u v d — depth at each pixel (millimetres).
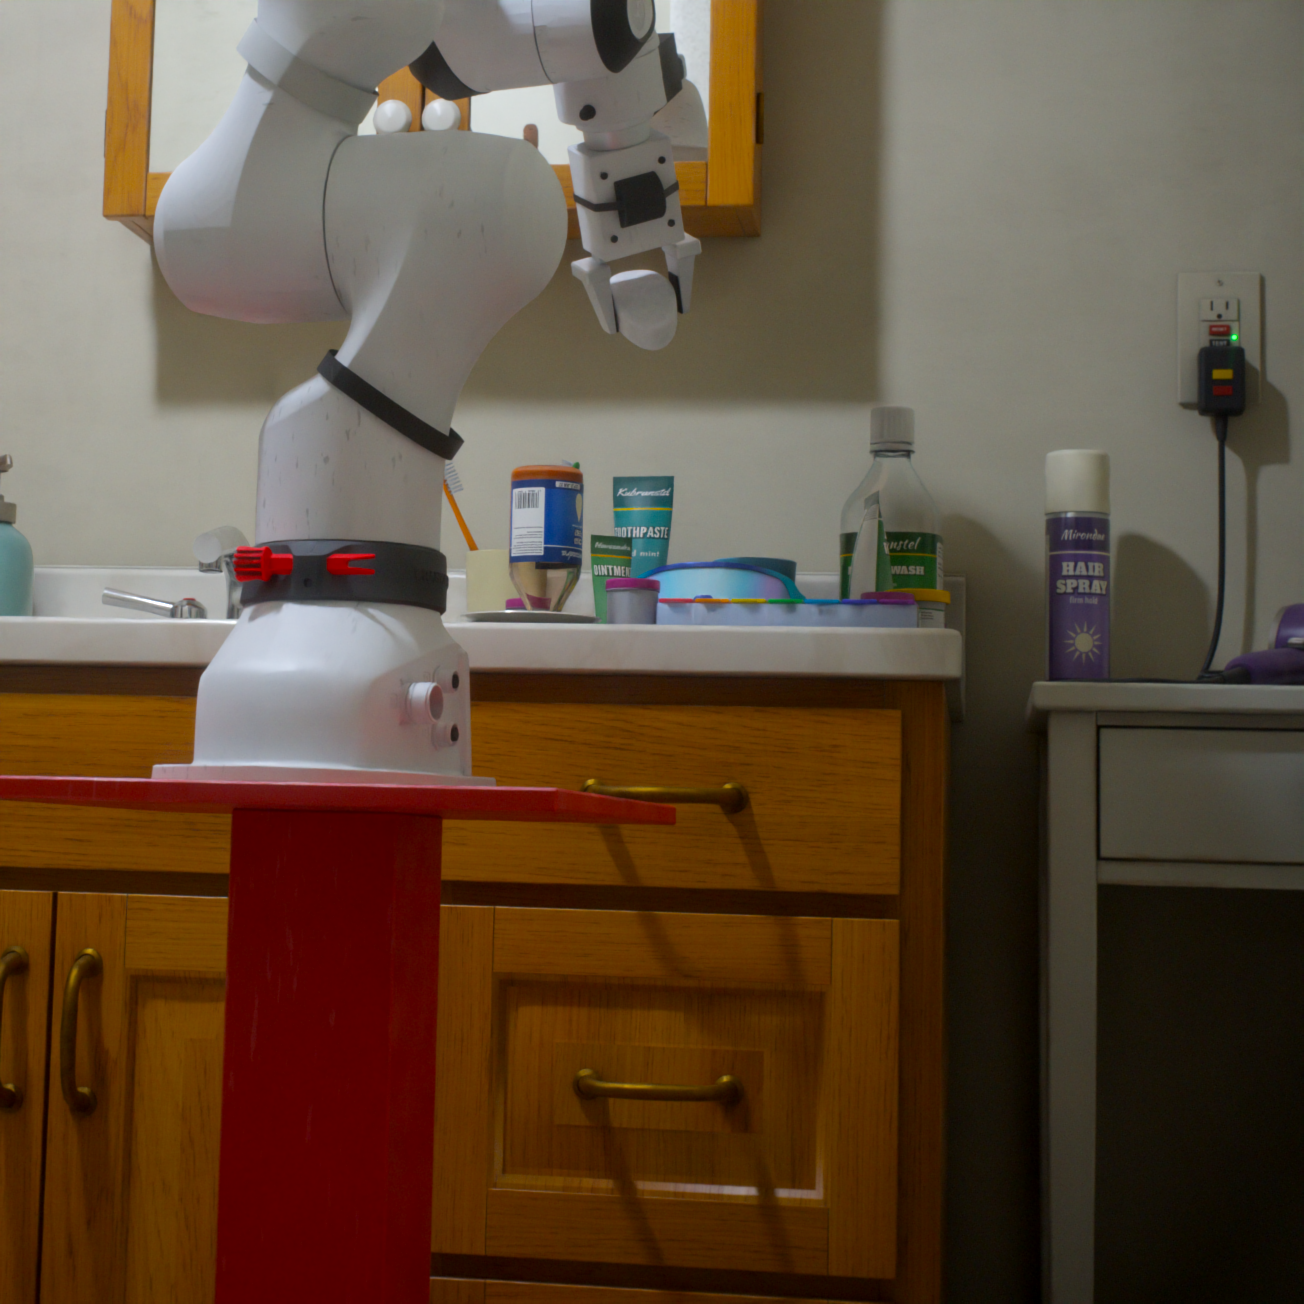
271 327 2636
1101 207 2497
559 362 2577
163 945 2020
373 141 1682
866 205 2538
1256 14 2490
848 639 1940
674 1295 1920
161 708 2041
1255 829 2071
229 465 2628
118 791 1534
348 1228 1592
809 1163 1920
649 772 1966
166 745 2037
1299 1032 2381
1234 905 2404
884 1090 1909
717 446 2539
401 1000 1619
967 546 2484
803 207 2549
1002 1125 2420
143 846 2031
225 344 2642
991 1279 2407
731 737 1957
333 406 1648
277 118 1676
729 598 2100
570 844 1971
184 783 1524
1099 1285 2389
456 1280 1950
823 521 2512
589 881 1965
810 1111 1924
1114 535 2461
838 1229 1904
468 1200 1955
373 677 1567
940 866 1937
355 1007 1606
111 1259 2000
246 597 1652
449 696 1657
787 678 1974
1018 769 2453
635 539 2457
